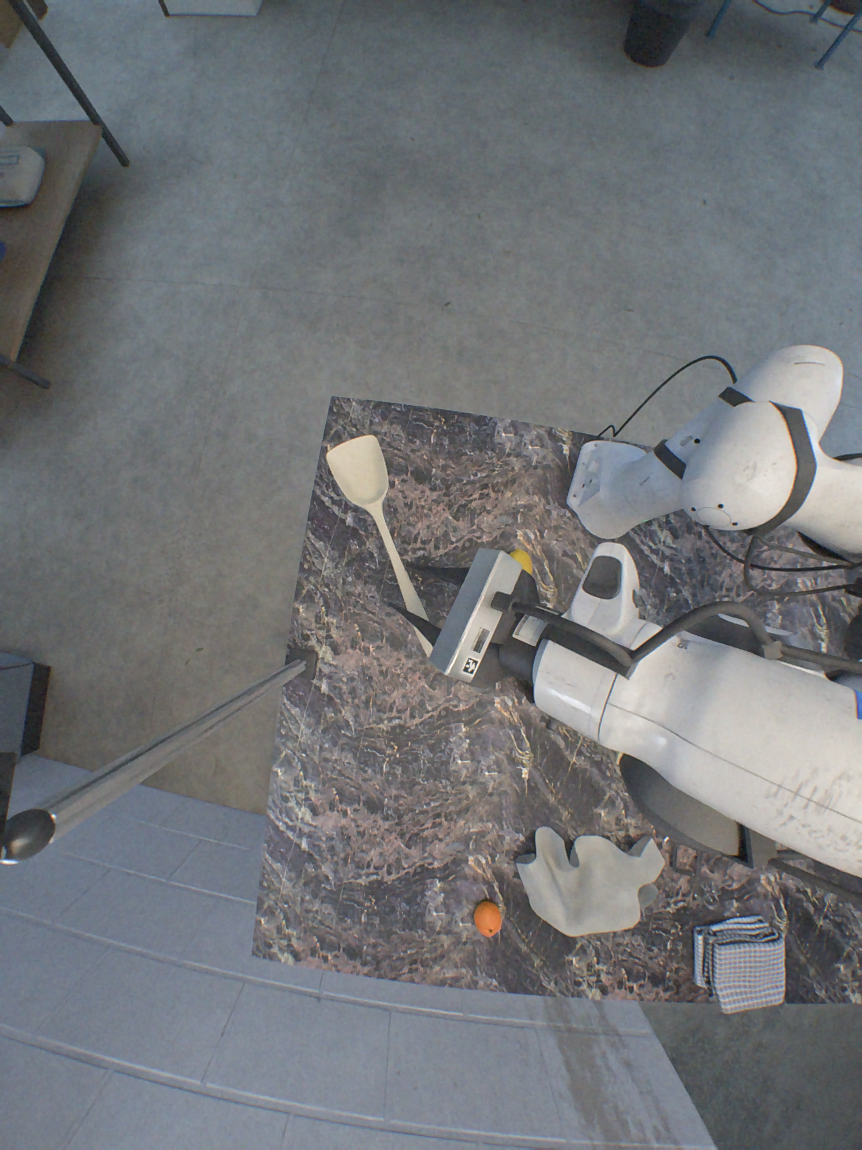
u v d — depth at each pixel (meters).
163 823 1.162
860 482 0.282
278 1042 0.623
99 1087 0.500
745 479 0.299
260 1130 0.495
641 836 0.640
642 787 0.226
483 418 0.689
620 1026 0.736
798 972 0.621
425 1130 0.529
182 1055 0.569
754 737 0.126
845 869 0.110
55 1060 0.516
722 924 0.612
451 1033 0.690
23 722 1.263
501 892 0.634
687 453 0.431
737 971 0.564
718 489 0.317
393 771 0.648
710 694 0.142
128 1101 0.492
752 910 0.630
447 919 0.630
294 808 0.643
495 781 0.647
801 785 0.112
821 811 0.108
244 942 0.816
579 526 0.677
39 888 0.814
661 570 0.672
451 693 0.657
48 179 1.315
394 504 0.678
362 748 0.651
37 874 0.850
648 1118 0.569
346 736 0.652
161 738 0.274
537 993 0.620
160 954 0.739
